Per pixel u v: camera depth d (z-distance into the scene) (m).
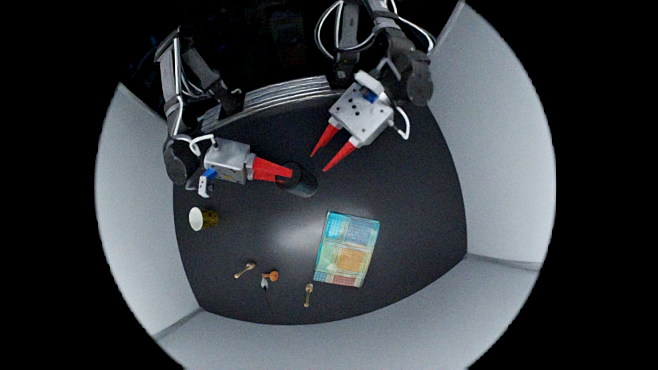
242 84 1.586
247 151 0.231
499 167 0.216
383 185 0.434
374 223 0.387
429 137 0.479
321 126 0.467
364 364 0.124
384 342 0.187
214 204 0.406
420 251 0.394
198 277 0.342
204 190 0.194
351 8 0.151
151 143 0.253
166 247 0.285
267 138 0.455
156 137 0.281
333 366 0.133
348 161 0.445
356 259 0.379
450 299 0.223
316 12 2.228
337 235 0.391
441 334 0.115
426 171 0.449
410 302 0.321
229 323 0.278
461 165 0.420
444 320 0.157
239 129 0.461
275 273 0.357
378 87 0.151
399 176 0.441
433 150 0.468
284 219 0.407
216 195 0.413
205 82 0.252
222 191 0.416
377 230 0.389
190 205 0.400
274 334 0.271
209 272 0.354
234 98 0.408
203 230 0.386
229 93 0.366
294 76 1.604
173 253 0.315
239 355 0.126
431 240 0.401
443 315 0.179
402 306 0.319
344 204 0.420
